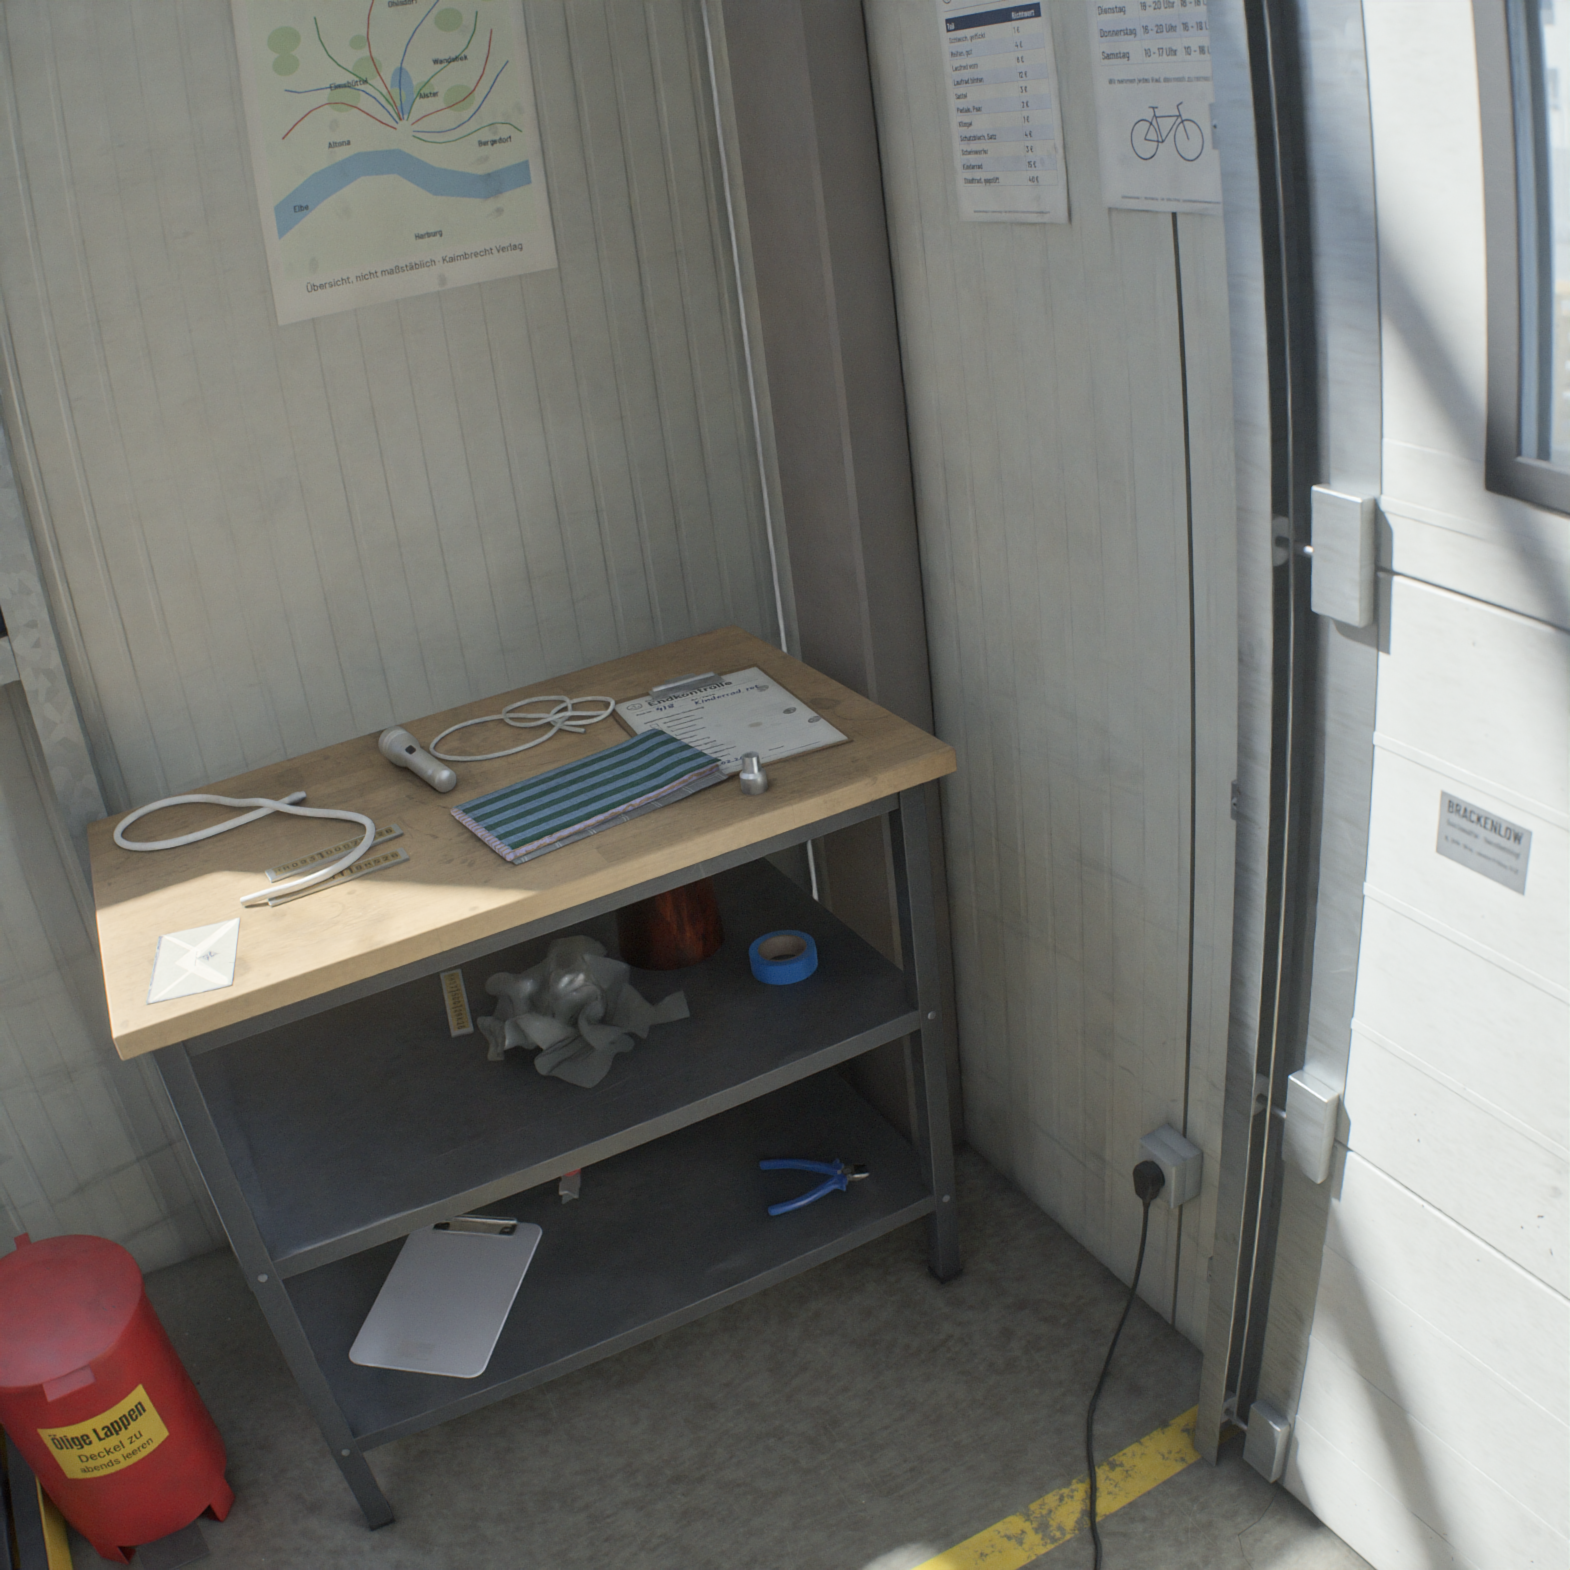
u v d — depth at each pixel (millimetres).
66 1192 2127
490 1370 1786
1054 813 1866
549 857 1600
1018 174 1520
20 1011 2007
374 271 1929
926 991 1880
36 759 1913
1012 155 1518
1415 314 1023
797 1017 1903
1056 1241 2145
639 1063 1847
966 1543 1659
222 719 2037
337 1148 1736
